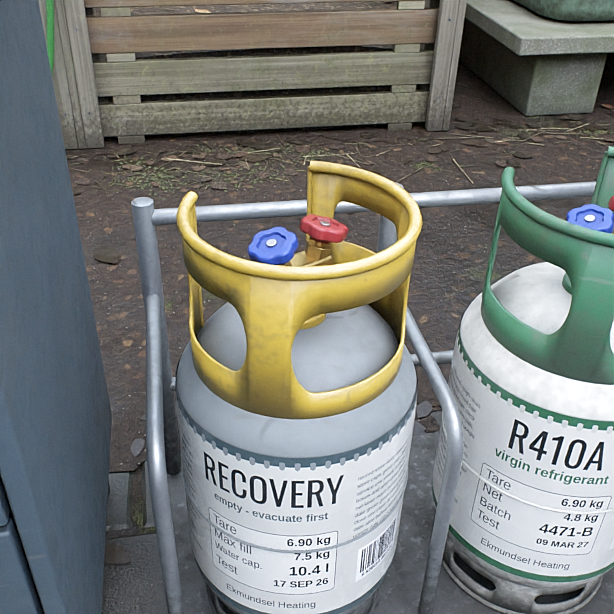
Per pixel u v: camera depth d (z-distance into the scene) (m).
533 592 0.811
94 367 0.835
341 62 1.947
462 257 1.516
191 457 0.671
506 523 0.749
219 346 0.642
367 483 0.645
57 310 0.633
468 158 1.936
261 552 0.676
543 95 2.166
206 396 0.631
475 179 1.830
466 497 0.778
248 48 1.886
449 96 2.023
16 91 0.541
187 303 1.362
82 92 1.848
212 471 0.647
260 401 0.597
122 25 1.802
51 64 1.773
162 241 1.550
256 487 0.628
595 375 0.640
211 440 0.627
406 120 2.074
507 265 1.493
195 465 0.670
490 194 0.846
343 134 2.053
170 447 0.978
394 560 0.900
